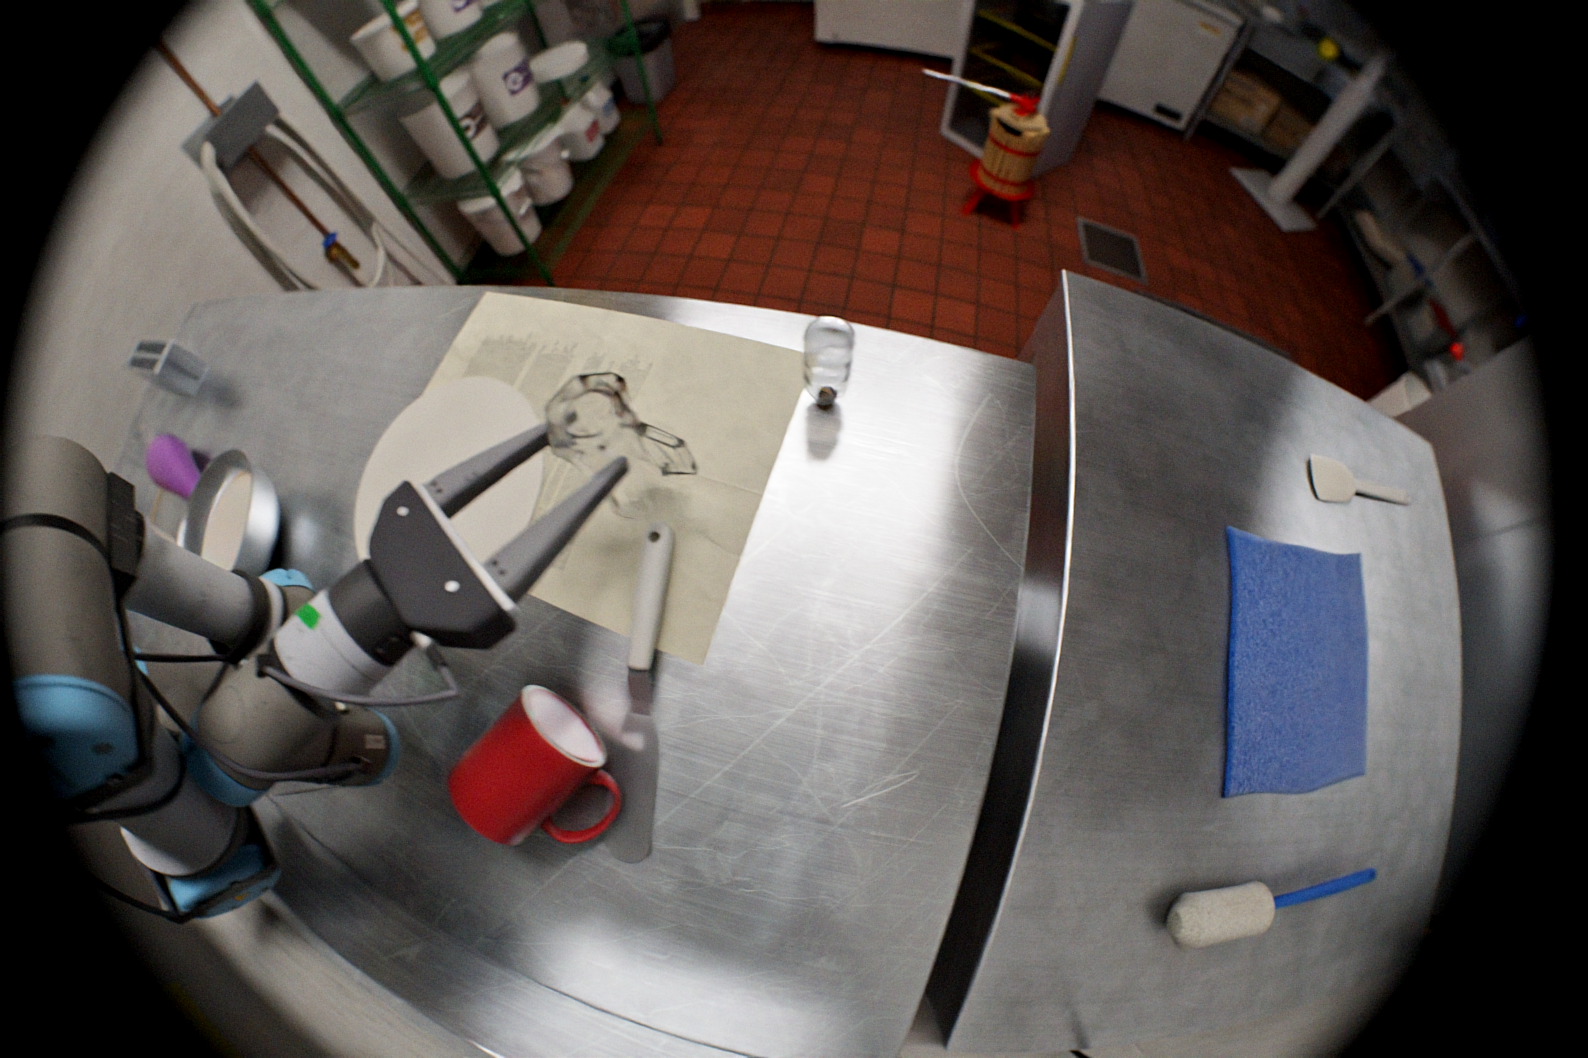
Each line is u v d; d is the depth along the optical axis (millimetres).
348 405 480
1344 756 287
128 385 543
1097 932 282
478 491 290
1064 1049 246
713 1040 275
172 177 481
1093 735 336
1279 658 330
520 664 380
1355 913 226
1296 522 371
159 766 117
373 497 433
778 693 364
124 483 132
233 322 584
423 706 371
